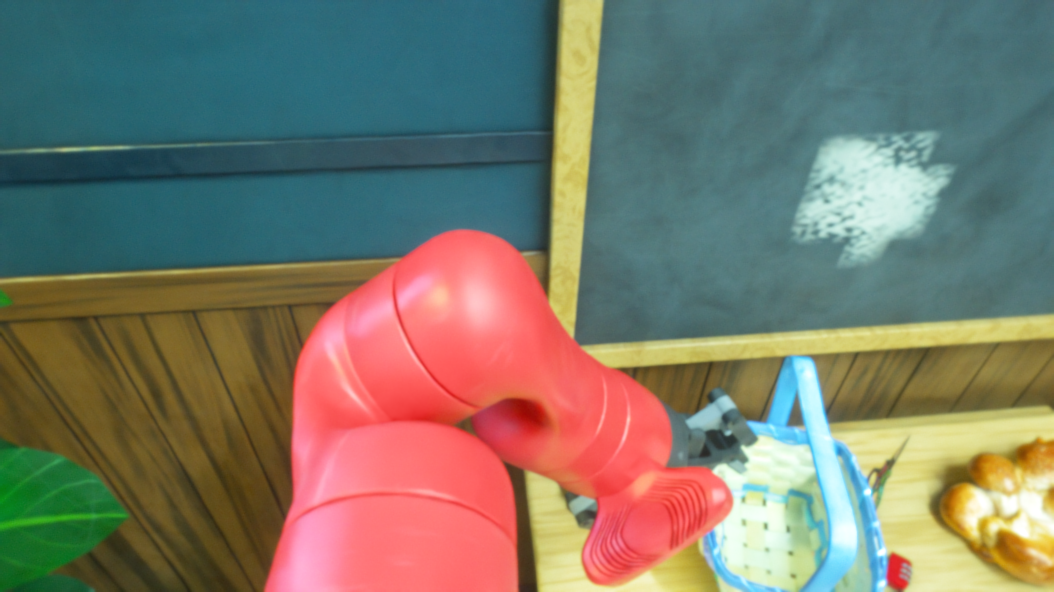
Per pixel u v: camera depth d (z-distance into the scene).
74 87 0.467
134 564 0.894
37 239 0.546
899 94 0.528
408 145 0.518
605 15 0.461
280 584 0.150
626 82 0.496
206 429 0.724
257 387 0.688
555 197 0.547
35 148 0.491
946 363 0.787
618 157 0.539
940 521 0.706
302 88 0.485
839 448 0.639
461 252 0.219
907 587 0.635
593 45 0.465
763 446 0.675
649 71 0.492
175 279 0.579
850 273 0.656
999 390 0.836
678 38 0.478
